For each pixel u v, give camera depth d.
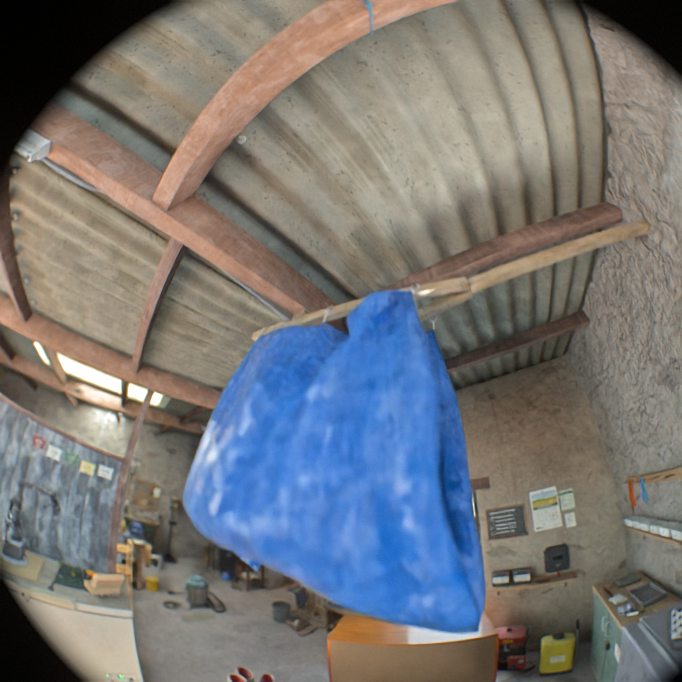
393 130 0.562
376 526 0.394
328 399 0.560
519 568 1.498
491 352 1.917
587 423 1.843
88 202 0.356
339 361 0.626
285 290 0.996
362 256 1.105
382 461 0.472
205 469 0.477
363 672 0.802
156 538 2.628
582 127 0.387
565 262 1.124
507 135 0.510
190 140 0.322
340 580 0.318
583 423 1.871
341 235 0.970
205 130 0.314
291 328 0.860
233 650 1.012
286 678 0.819
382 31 0.200
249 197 0.711
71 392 1.548
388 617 0.318
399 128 0.545
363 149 0.612
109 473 1.125
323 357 0.791
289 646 1.358
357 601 0.312
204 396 2.205
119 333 1.251
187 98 0.253
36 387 1.395
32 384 1.248
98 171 0.216
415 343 0.667
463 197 0.842
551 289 1.339
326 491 0.413
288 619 1.907
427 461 0.470
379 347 0.702
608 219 0.640
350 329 0.743
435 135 0.580
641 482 0.902
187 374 1.986
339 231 0.950
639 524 0.766
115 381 1.934
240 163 0.593
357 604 0.313
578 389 2.047
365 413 0.535
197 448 4.774
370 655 0.900
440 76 0.341
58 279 0.539
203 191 0.634
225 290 1.193
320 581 0.311
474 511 4.688
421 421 0.519
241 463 0.461
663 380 0.683
